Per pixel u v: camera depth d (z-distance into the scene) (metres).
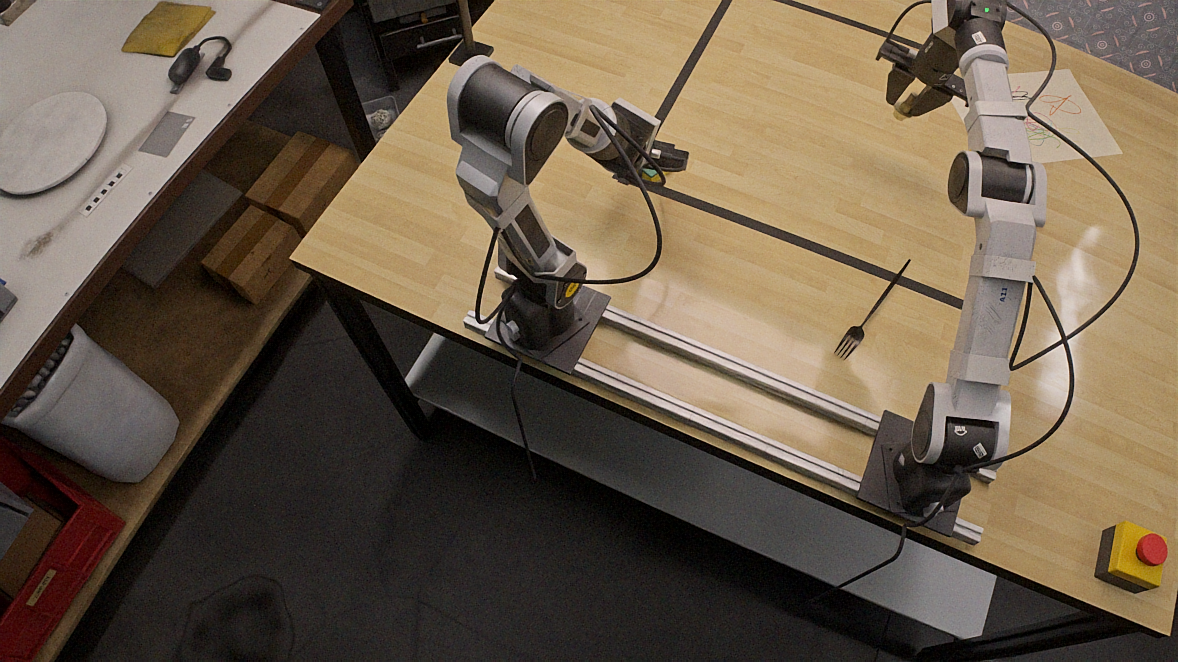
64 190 1.234
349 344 1.935
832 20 1.326
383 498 1.744
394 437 1.815
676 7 1.341
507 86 0.618
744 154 1.174
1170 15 1.147
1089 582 0.852
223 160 2.033
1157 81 1.263
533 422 1.586
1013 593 1.607
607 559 1.674
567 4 1.348
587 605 1.627
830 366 1.001
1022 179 0.735
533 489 1.752
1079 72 1.275
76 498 1.407
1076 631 0.973
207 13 1.432
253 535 1.702
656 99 1.231
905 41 1.302
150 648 1.574
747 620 1.604
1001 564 0.869
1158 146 1.192
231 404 1.859
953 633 1.363
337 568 1.667
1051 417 0.958
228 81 1.345
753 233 1.103
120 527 1.532
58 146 1.254
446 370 1.645
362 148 1.855
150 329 1.782
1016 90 1.246
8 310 1.112
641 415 0.977
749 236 1.100
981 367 0.747
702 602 1.625
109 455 1.441
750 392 0.985
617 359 1.010
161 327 1.785
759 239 1.098
